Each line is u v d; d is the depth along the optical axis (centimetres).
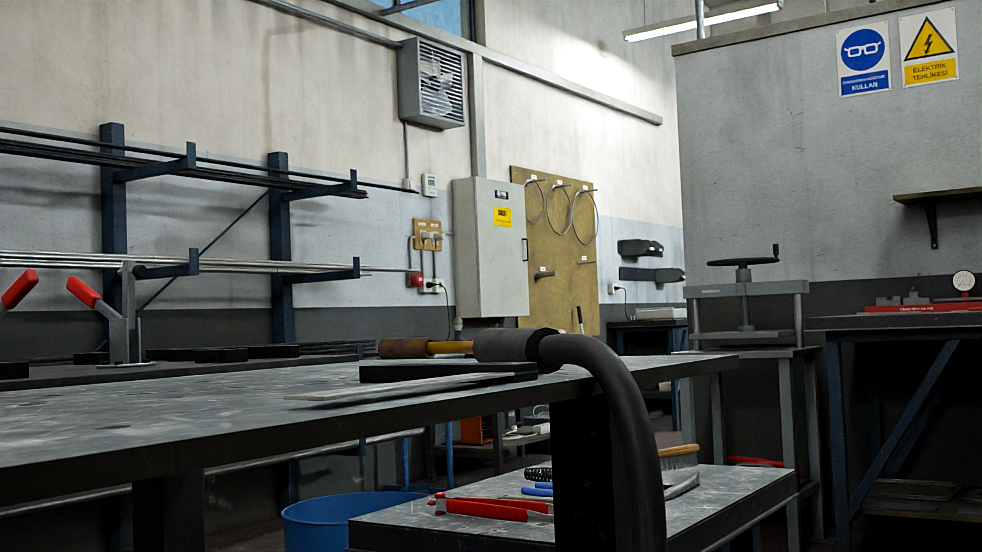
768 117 398.0
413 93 536.1
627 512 81.4
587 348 62.7
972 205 354.6
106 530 373.1
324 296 483.1
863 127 376.7
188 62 419.9
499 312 584.4
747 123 403.0
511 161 642.5
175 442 34.9
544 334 67.8
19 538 343.9
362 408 45.5
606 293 750.5
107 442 35.3
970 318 287.1
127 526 370.9
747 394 401.2
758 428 398.4
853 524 376.6
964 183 356.2
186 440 35.3
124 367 96.2
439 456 556.0
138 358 97.1
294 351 105.7
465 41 595.5
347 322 496.4
